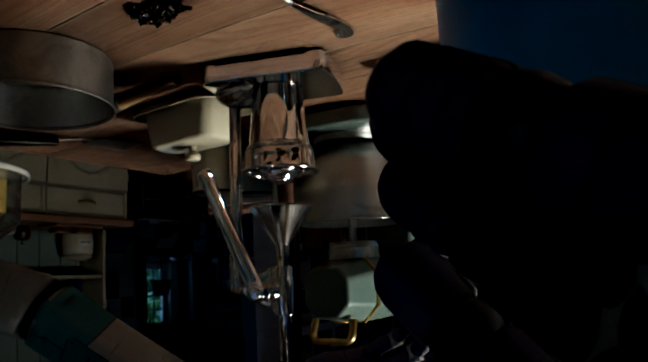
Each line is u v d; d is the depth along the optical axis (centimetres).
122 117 89.9
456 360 9.0
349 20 58.4
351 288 85.3
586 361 7.2
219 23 57.4
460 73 5.1
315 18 55.7
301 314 536.3
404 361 51.9
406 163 7.7
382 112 5.8
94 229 309.6
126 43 60.7
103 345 51.7
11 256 298.4
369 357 54.0
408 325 9.7
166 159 125.6
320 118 89.2
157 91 73.8
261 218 67.3
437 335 9.2
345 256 91.9
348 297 84.7
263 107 68.2
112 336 53.3
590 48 24.8
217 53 65.6
